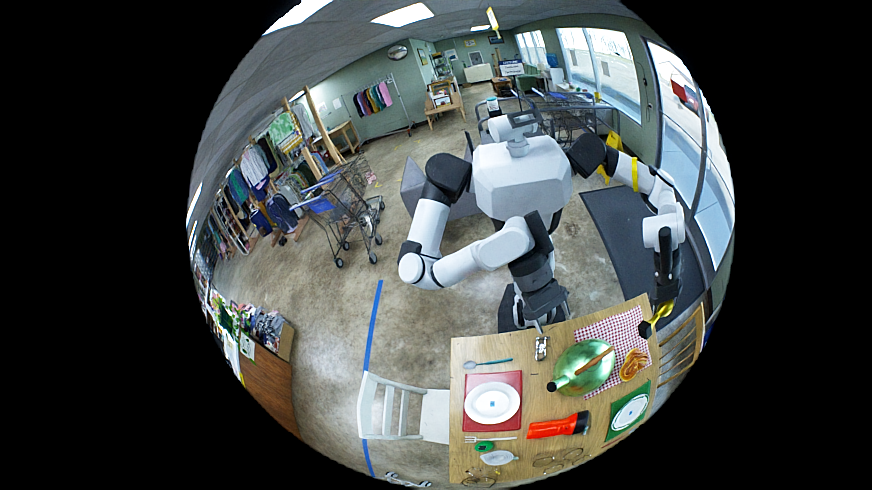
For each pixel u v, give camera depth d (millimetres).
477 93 6829
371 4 860
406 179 2026
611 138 2111
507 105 5154
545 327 824
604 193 2268
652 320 381
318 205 1986
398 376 1445
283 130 1888
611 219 1992
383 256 2462
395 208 3061
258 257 3396
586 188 2409
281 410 705
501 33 6802
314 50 1363
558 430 379
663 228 301
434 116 5331
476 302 1813
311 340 1793
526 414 561
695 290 981
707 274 926
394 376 1448
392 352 1619
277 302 2302
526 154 587
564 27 2642
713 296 609
